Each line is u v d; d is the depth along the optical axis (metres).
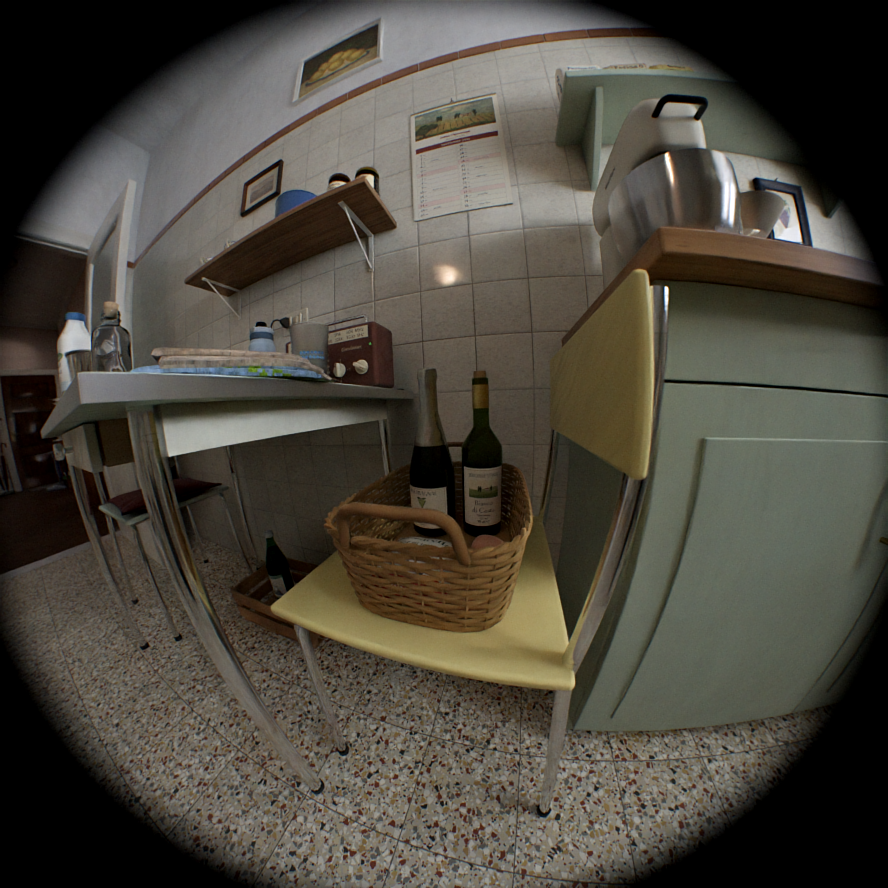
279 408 0.322
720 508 0.213
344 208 0.504
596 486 0.415
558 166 0.468
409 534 0.470
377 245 0.647
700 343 0.195
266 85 0.593
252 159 0.693
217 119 0.696
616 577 0.161
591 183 0.445
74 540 0.988
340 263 0.688
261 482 0.964
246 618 0.696
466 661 0.210
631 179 0.229
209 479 1.097
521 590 0.307
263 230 0.527
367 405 0.559
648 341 0.123
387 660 0.609
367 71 0.498
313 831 0.213
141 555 0.517
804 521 0.177
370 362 0.550
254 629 0.673
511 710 0.449
